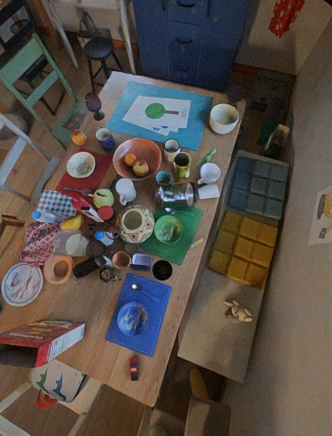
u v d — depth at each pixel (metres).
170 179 0.929
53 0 1.719
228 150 1.028
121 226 0.815
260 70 2.027
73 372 0.905
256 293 1.103
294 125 1.603
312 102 1.396
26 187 1.891
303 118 1.465
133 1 1.595
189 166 0.933
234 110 1.014
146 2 1.578
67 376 0.900
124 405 1.342
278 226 1.301
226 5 1.427
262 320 1.104
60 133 1.497
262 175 1.271
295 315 0.848
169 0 1.509
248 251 1.134
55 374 0.904
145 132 1.087
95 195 0.891
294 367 0.754
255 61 2.026
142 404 1.339
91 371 0.770
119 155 0.998
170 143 0.983
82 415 0.962
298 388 0.701
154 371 0.758
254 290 1.109
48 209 0.984
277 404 0.775
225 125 0.973
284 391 0.762
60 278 0.869
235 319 1.009
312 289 0.800
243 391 1.049
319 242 0.849
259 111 2.004
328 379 0.600
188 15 1.558
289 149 1.544
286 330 0.873
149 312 0.816
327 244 0.799
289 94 1.987
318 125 1.200
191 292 1.444
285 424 0.700
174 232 0.897
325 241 0.815
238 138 1.916
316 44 1.692
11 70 1.148
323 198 0.921
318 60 1.534
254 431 0.851
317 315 0.729
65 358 0.788
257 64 2.045
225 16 1.489
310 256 0.880
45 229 0.931
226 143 1.041
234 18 1.481
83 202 0.816
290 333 0.841
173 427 1.167
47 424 1.332
